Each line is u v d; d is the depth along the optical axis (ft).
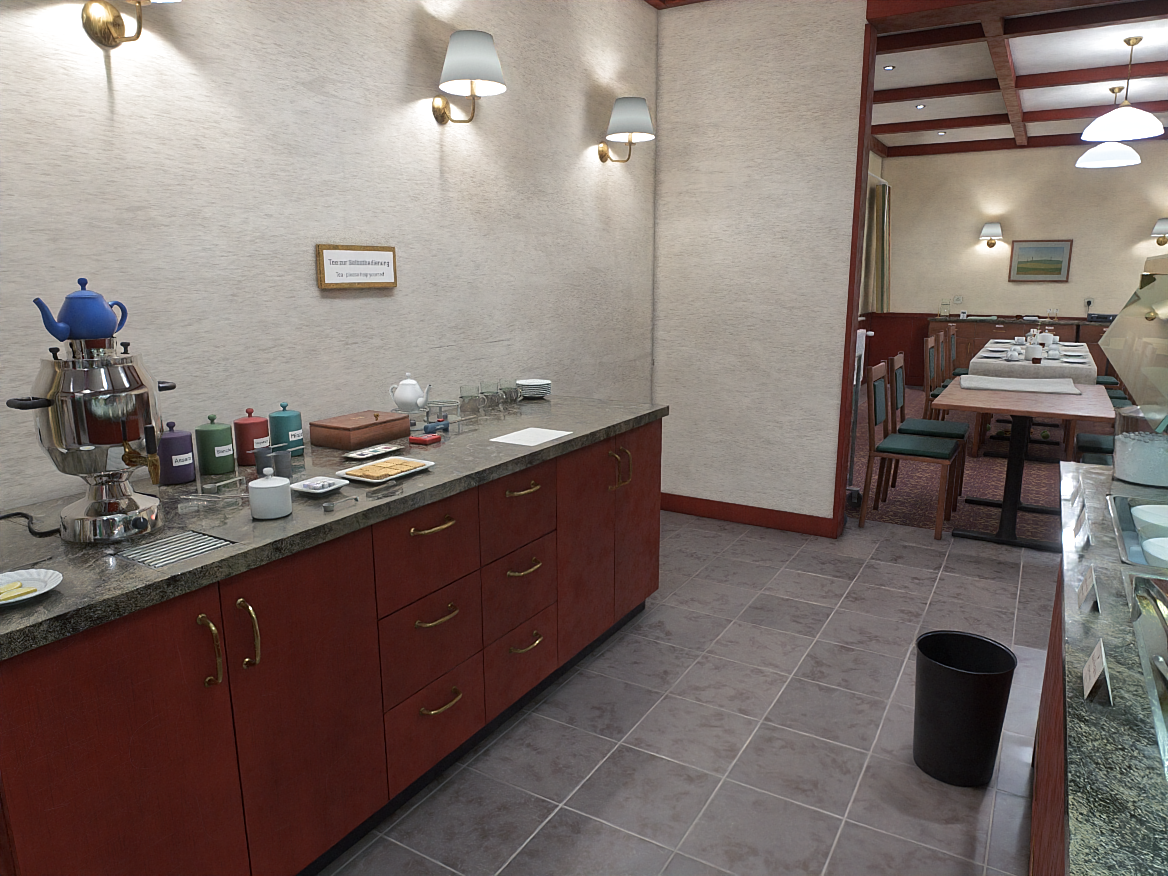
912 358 31.958
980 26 15.417
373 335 8.682
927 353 19.728
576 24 11.469
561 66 11.254
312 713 5.557
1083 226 28.118
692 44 13.408
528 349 11.305
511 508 7.434
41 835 4.028
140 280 6.389
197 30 6.565
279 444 6.875
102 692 4.235
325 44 7.703
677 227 14.156
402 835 6.453
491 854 6.240
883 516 14.905
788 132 12.853
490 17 9.797
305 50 7.511
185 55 6.501
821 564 12.463
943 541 13.502
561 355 12.089
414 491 6.178
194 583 4.577
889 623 10.350
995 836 6.401
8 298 5.579
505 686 7.671
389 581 6.099
